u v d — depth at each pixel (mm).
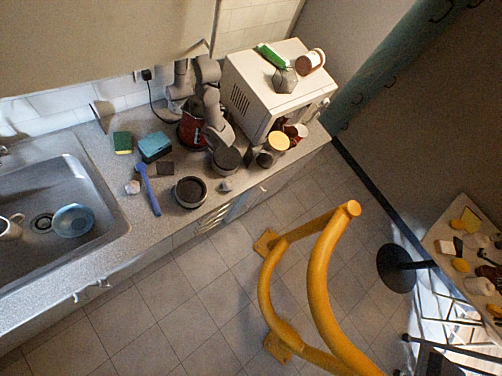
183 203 963
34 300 772
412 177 2174
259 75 1067
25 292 773
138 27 493
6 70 429
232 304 1780
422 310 2255
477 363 2222
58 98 872
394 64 1524
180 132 1080
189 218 1013
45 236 980
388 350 2012
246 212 2084
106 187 954
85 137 1005
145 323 1578
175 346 1581
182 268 1768
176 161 1088
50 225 998
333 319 903
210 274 1811
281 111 1029
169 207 1004
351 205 1090
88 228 1019
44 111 884
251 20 1104
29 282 781
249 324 1764
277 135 1075
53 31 419
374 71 1380
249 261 1936
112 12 444
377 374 876
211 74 755
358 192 2551
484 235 1621
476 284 1493
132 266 1278
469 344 2044
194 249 1843
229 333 1703
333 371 1146
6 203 982
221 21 1009
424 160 2025
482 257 1688
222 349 1654
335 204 2401
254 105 1067
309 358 1346
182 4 507
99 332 1493
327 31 1204
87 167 961
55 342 1422
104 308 1542
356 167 2597
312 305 921
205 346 1631
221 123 931
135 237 923
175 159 1091
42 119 906
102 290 1350
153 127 1115
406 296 2258
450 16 1376
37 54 433
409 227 2444
